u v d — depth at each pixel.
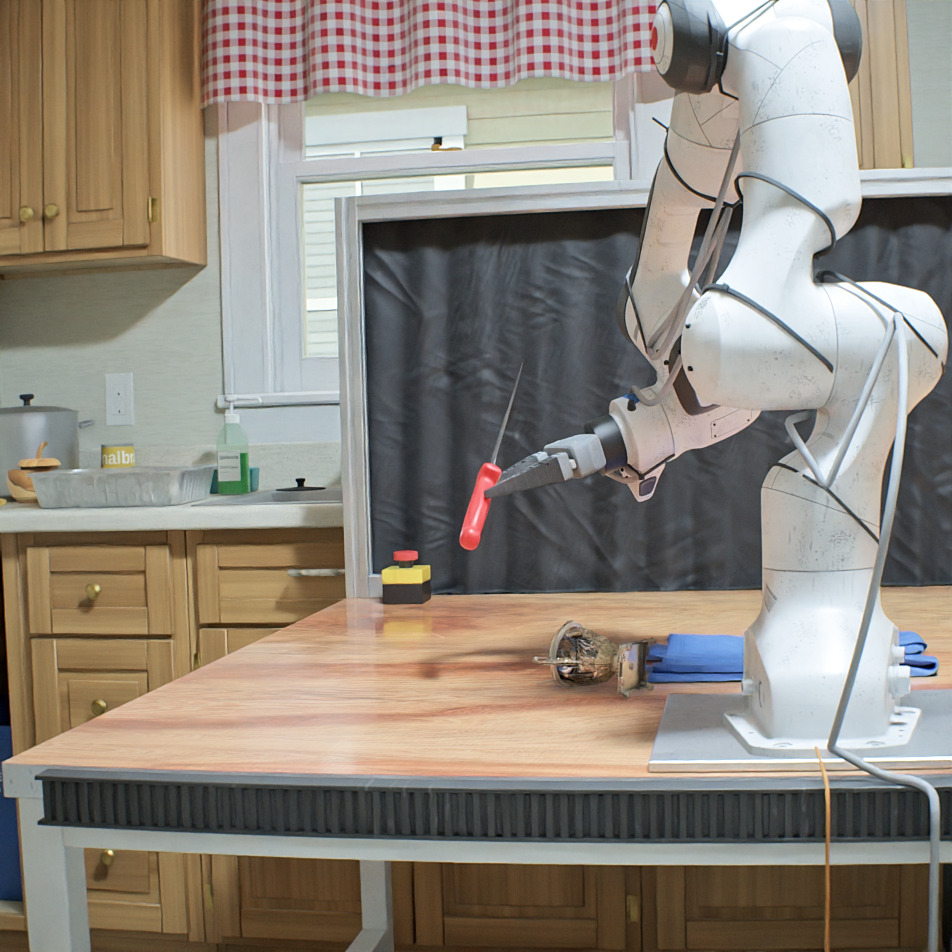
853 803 1.231
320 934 2.885
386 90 3.357
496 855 1.326
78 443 3.420
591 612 2.354
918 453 2.503
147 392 3.535
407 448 2.679
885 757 1.269
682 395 1.789
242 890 2.917
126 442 3.549
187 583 2.930
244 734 1.517
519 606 2.457
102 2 3.198
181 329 3.516
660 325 1.790
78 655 2.948
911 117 2.944
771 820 1.242
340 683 1.798
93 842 1.396
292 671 1.892
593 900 2.802
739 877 2.748
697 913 2.770
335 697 1.708
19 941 3.093
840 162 1.386
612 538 2.597
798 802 1.241
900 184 2.445
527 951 2.838
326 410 3.452
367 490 2.650
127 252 3.226
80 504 2.964
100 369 3.553
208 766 1.377
